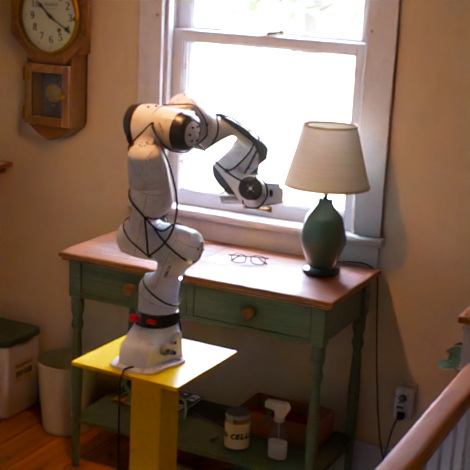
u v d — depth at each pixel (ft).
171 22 12.910
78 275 12.328
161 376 9.773
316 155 11.304
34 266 14.467
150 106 9.555
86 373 13.596
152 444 10.285
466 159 11.640
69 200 14.002
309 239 11.654
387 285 12.329
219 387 13.588
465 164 11.656
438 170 11.798
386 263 12.280
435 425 7.105
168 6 12.823
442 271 12.012
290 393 13.163
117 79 13.322
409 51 11.670
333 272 11.780
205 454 12.119
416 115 11.780
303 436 12.239
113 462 13.136
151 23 12.893
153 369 9.849
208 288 11.637
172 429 10.425
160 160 9.442
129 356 9.871
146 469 10.379
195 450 12.167
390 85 11.777
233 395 13.523
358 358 12.409
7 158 14.297
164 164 9.497
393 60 11.706
